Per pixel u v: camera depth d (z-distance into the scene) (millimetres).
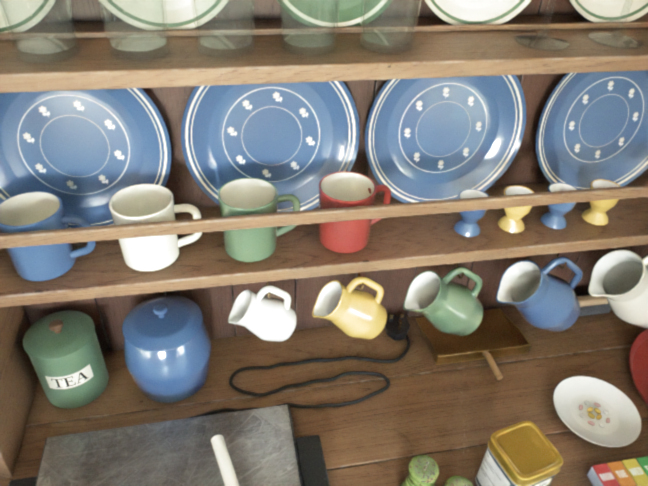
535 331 1138
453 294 877
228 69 595
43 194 743
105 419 935
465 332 911
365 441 922
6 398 851
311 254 812
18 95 728
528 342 1081
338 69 618
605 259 985
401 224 881
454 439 932
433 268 1084
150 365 896
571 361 1078
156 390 930
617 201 878
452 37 707
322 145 846
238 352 1062
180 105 788
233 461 836
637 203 959
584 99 896
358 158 898
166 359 893
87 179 801
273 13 736
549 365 1068
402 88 825
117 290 747
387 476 875
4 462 825
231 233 762
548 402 1000
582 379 1020
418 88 834
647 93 915
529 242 857
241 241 764
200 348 933
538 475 763
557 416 977
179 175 855
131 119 772
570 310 921
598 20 774
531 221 902
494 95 859
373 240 844
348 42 675
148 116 766
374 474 877
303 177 864
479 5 744
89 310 983
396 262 815
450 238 857
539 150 909
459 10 739
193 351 918
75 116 757
